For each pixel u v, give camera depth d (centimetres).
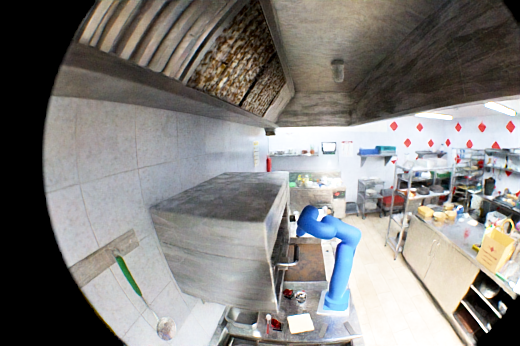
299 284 92.9
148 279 29.5
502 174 186.6
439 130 398.5
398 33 65.4
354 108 184.1
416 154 409.0
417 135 403.1
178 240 37.7
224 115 76.5
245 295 39.2
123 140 29.6
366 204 395.5
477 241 98.1
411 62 68.5
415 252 176.2
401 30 62.0
